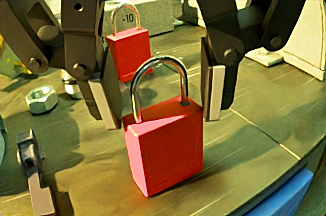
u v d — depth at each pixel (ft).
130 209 0.475
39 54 0.308
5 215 0.439
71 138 0.667
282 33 0.297
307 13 0.743
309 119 0.642
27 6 0.285
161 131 0.431
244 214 0.615
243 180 0.508
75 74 0.338
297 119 0.648
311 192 2.842
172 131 0.443
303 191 0.685
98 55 0.352
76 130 0.694
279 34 0.298
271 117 0.668
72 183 0.537
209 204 0.469
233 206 0.458
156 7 1.204
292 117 0.658
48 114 0.773
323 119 0.632
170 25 1.287
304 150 0.550
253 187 0.489
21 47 0.296
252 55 0.958
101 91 0.369
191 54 1.048
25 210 0.466
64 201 0.495
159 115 0.448
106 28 1.131
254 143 0.594
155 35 1.283
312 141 0.569
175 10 1.704
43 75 1.025
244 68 0.915
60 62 0.342
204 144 0.610
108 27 1.134
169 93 0.812
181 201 0.482
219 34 0.300
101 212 0.471
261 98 0.747
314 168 0.887
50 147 0.641
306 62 0.843
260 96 0.757
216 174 0.530
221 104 0.418
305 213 2.587
